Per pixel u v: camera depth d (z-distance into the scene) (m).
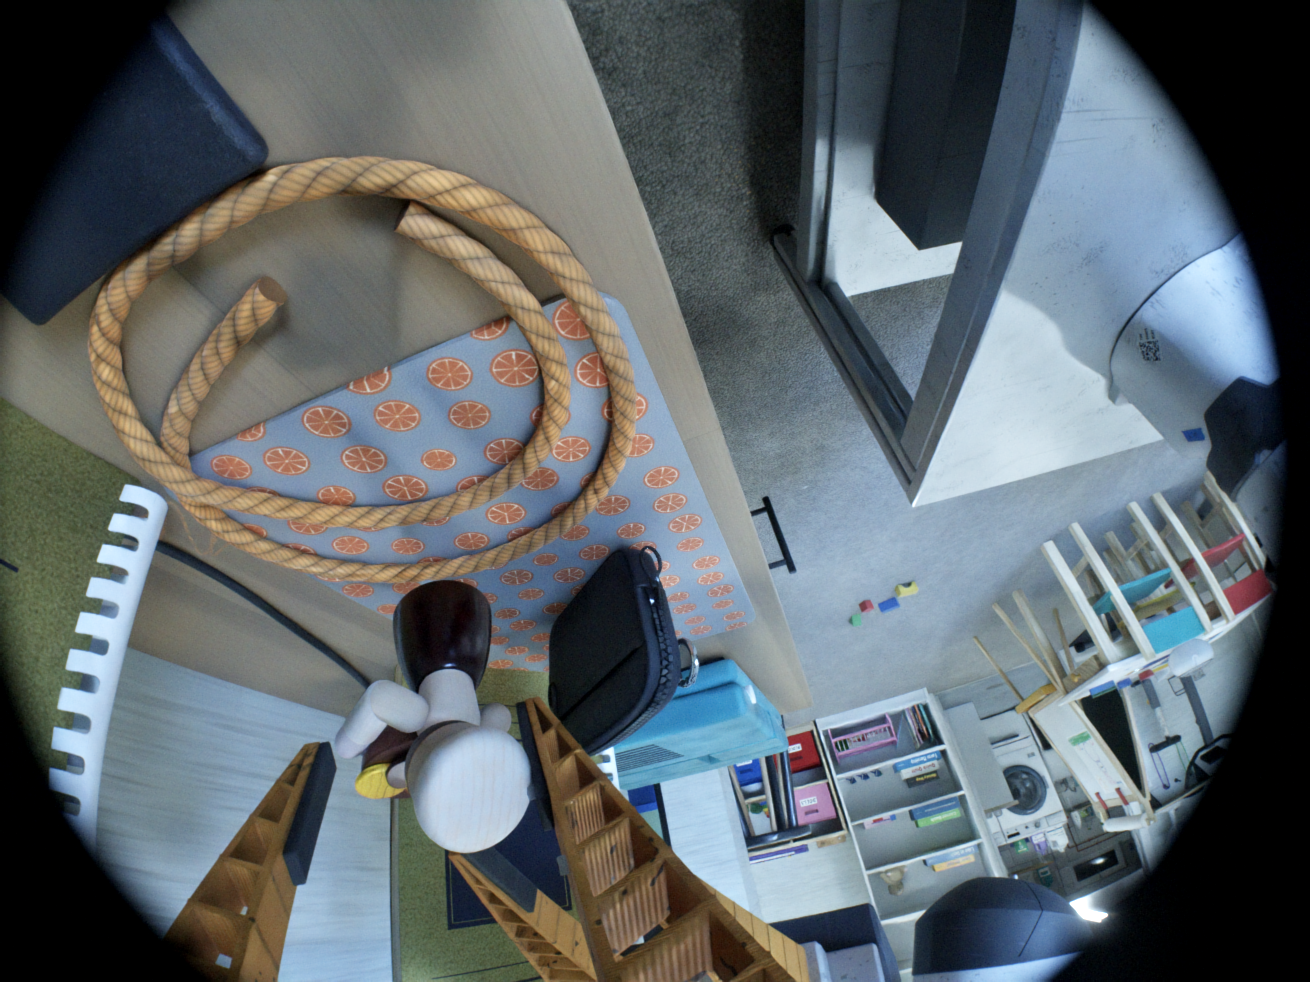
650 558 0.312
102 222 0.126
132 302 0.152
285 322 0.176
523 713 0.113
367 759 0.107
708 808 1.573
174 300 0.161
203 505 0.223
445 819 0.084
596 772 0.091
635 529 0.309
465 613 0.124
